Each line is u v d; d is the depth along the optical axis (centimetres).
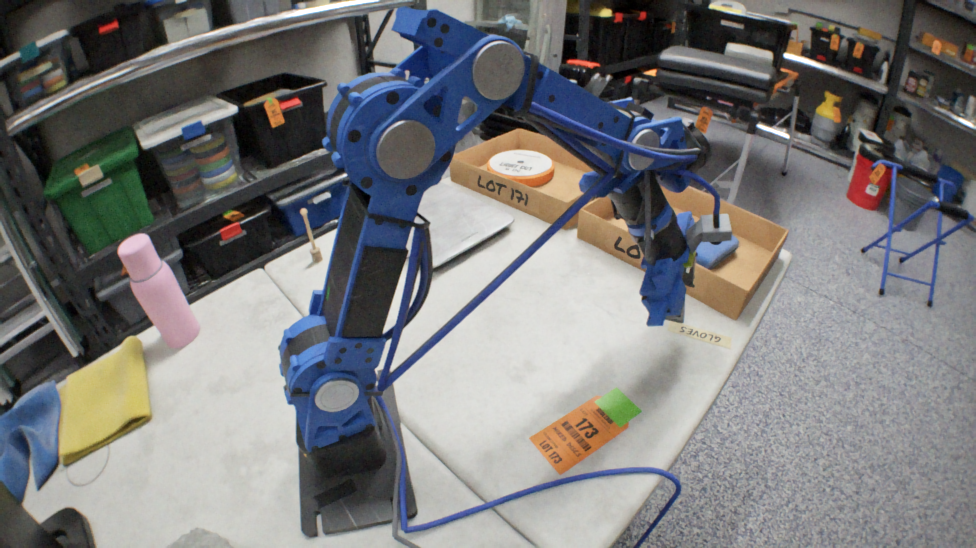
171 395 54.1
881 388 129.9
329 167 215.7
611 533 40.2
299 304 69.8
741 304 61.3
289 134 179.6
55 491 38.8
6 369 127.0
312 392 36.3
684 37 340.1
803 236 212.4
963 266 186.0
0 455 37.6
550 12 261.1
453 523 41.8
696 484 113.1
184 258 196.9
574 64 270.4
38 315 127.7
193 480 44.0
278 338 63.4
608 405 52.8
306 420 42.2
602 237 77.4
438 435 50.5
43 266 154.2
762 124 362.6
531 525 41.5
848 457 111.1
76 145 148.7
